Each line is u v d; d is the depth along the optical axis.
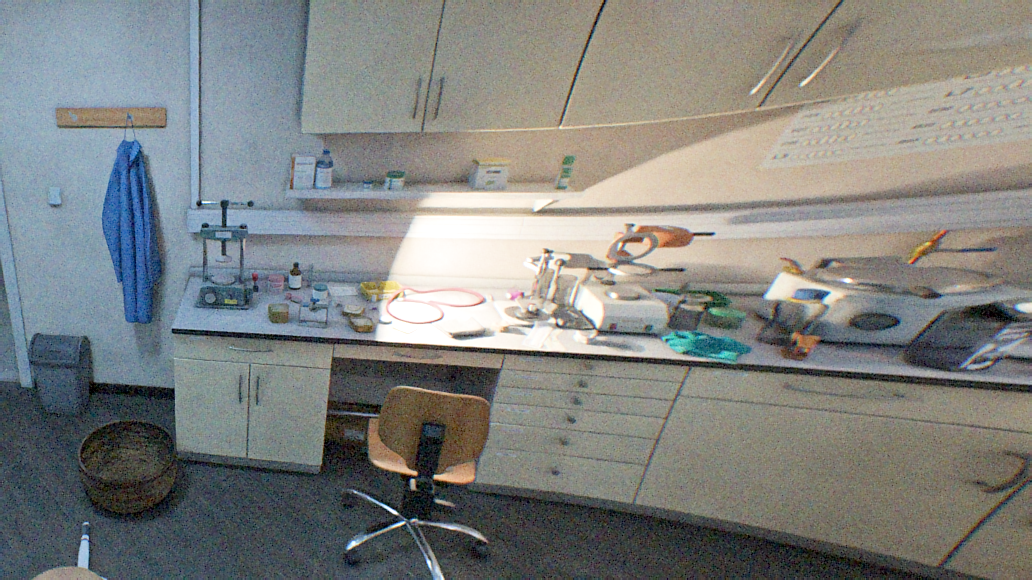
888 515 2.789
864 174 2.868
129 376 3.965
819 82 2.481
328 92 2.709
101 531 3.005
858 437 2.673
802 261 3.017
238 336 2.943
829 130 2.813
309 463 3.214
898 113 2.784
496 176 2.902
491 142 2.975
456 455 2.376
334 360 3.561
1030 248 2.945
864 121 2.797
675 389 2.692
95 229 3.555
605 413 2.791
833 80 2.477
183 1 2.956
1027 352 2.619
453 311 3.040
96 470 3.339
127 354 3.894
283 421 3.131
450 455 2.381
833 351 2.664
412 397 2.303
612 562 2.808
